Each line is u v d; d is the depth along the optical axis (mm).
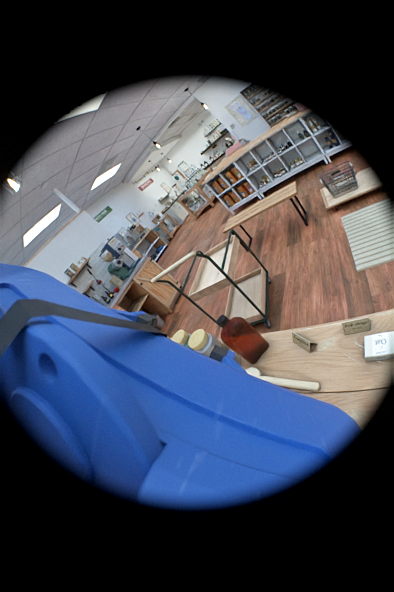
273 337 646
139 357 66
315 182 2593
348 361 409
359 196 1696
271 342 639
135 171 6827
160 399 53
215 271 1715
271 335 658
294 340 567
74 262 2983
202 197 6297
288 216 2583
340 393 376
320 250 1756
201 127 6976
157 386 56
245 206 4120
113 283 3036
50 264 2713
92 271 3146
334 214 1878
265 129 4262
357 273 1295
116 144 3749
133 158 5818
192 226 6537
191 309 2916
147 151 5986
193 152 8032
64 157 2460
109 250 3154
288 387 493
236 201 3992
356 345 416
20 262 3906
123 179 7092
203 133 7175
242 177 3520
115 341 71
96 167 3968
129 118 3039
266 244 2558
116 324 65
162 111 3908
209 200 6129
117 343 70
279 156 2986
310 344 527
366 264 1256
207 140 7386
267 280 1894
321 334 518
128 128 3459
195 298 1650
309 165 2799
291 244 2162
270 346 631
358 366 381
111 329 79
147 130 4429
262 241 2682
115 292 3084
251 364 640
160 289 3253
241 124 4369
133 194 7467
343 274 1400
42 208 3161
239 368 105
